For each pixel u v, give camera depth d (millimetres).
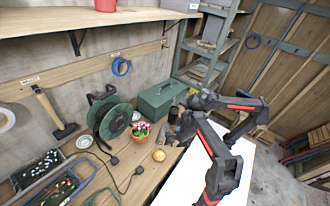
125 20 457
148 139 878
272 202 1462
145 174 712
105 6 456
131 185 662
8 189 567
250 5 1608
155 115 917
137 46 854
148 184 677
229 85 2304
